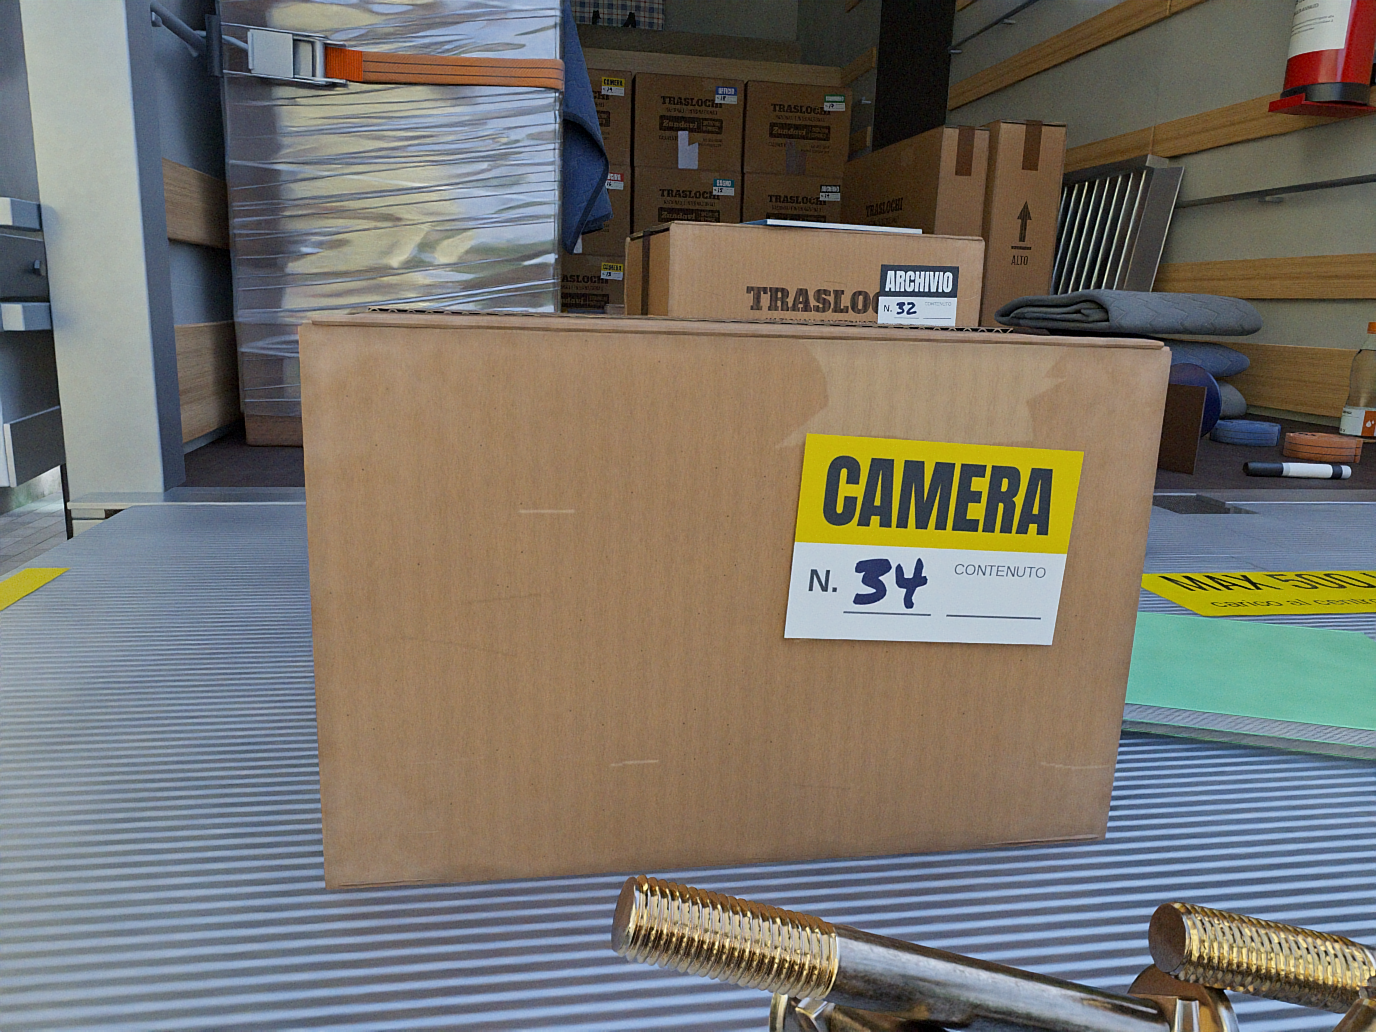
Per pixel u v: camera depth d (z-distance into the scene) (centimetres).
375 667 33.3
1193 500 119.9
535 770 35.1
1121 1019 24.9
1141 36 269.2
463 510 32.6
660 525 33.9
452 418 31.9
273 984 29.9
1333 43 185.9
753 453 33.9
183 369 118.4
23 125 102.7
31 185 104.5
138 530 84.5
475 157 127.5
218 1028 28.1
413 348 31.3
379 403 31.5
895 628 36.0
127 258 94.9
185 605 65.1
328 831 34.3
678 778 36.1
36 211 92.4
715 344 32.9
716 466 33.8
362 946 31.8
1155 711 49.3
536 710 34.6
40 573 71.0
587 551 33.7
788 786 36.9
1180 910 25.1
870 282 120.1
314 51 118.9
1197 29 247.0
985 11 359.0
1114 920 34.6
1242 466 144.1
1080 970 31.9
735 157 477.1
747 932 22.8
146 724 47.3
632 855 36.4
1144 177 257.8
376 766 34.0
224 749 45.0
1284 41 218.9
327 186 125.4
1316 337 210.3
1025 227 271.3
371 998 29.5
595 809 35.8
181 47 123.3
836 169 485.7
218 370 132.1
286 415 130.5
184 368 118.7
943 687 37.1
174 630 60.3
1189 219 250.1
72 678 52.5
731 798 36.6
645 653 34.8
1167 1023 25.3
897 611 35.9
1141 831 40.6
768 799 36.9
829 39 539.1
